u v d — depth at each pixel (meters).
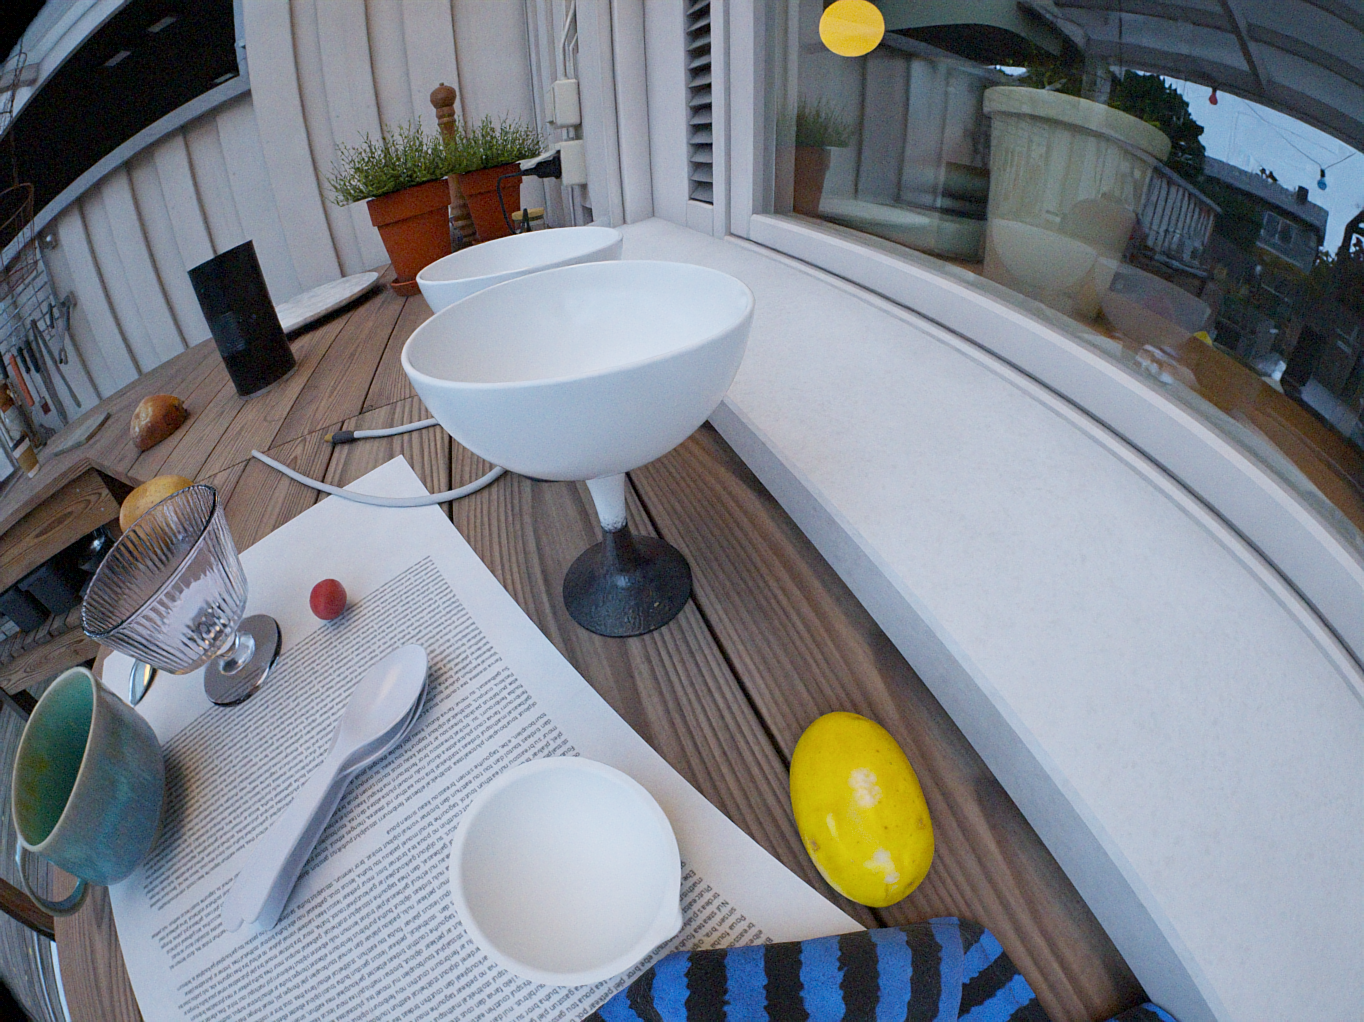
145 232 0.664
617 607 0.227
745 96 0.356
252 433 0.399
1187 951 0.064
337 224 0.961
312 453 0.356
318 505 0.300
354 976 0.102
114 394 0.722
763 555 0.261
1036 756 0.125
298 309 0.693
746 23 0.302
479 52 0.834
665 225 0.588
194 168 0.662
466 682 0.203
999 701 0.140
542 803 0.150
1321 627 0.098
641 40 0.458
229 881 0.114
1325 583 0.097
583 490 0.304
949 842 0.149
